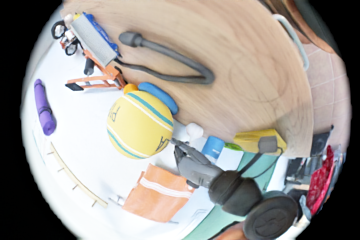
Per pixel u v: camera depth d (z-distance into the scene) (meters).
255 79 0.071
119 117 0.150
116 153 0.322
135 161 0.344
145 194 0.263
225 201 0.080
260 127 0.126
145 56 0.126
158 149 0.189
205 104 0.167
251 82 0.076
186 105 0.217
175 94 0.197
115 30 0.087
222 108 0.148
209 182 0.118
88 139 0.279
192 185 0.262
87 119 0.292
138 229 0.220
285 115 0.073
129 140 0.148
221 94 0.120
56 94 0.194
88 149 0.269
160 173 0.300
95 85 0.261
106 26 0.079
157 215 0.246
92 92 0.318
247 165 0.096
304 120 0.052
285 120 0.078
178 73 0.129
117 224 0.182
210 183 0.118
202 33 0.061
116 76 0.230
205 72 0.089
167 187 0.288
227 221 0.403
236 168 0.500
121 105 0.158
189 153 0.160
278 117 0.084
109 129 0.162
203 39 0.066
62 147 0.184
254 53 0.052
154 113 0.183
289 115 0.068
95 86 0.261
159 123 0.187
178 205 0.296
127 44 0.084
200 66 0.087
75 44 0.192
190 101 0.189
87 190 0.188
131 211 0.213
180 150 0.178
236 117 0.146
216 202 0.086
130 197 0.240
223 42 0.059
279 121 0.087
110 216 0.191
